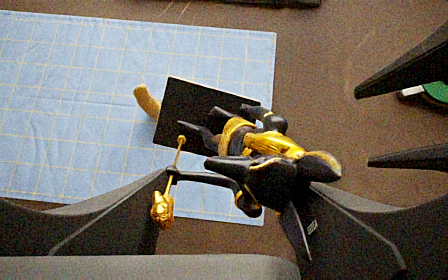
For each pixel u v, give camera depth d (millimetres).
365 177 548
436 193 538
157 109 528
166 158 562
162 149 567
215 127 262
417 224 50
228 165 104
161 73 611
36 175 557
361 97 154
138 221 102
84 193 547
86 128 581
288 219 100
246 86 600
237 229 527
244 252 516
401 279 55
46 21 650
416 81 141
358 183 545
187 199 541
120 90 602
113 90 602
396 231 56
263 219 529
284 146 114
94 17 652
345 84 599
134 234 99
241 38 630
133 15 652
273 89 599
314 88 598
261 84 601
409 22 636
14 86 608
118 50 627
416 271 51
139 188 103
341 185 545
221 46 626
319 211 94
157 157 563
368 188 543
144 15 651
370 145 564
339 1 653
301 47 624
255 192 101
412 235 52
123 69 615
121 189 100
